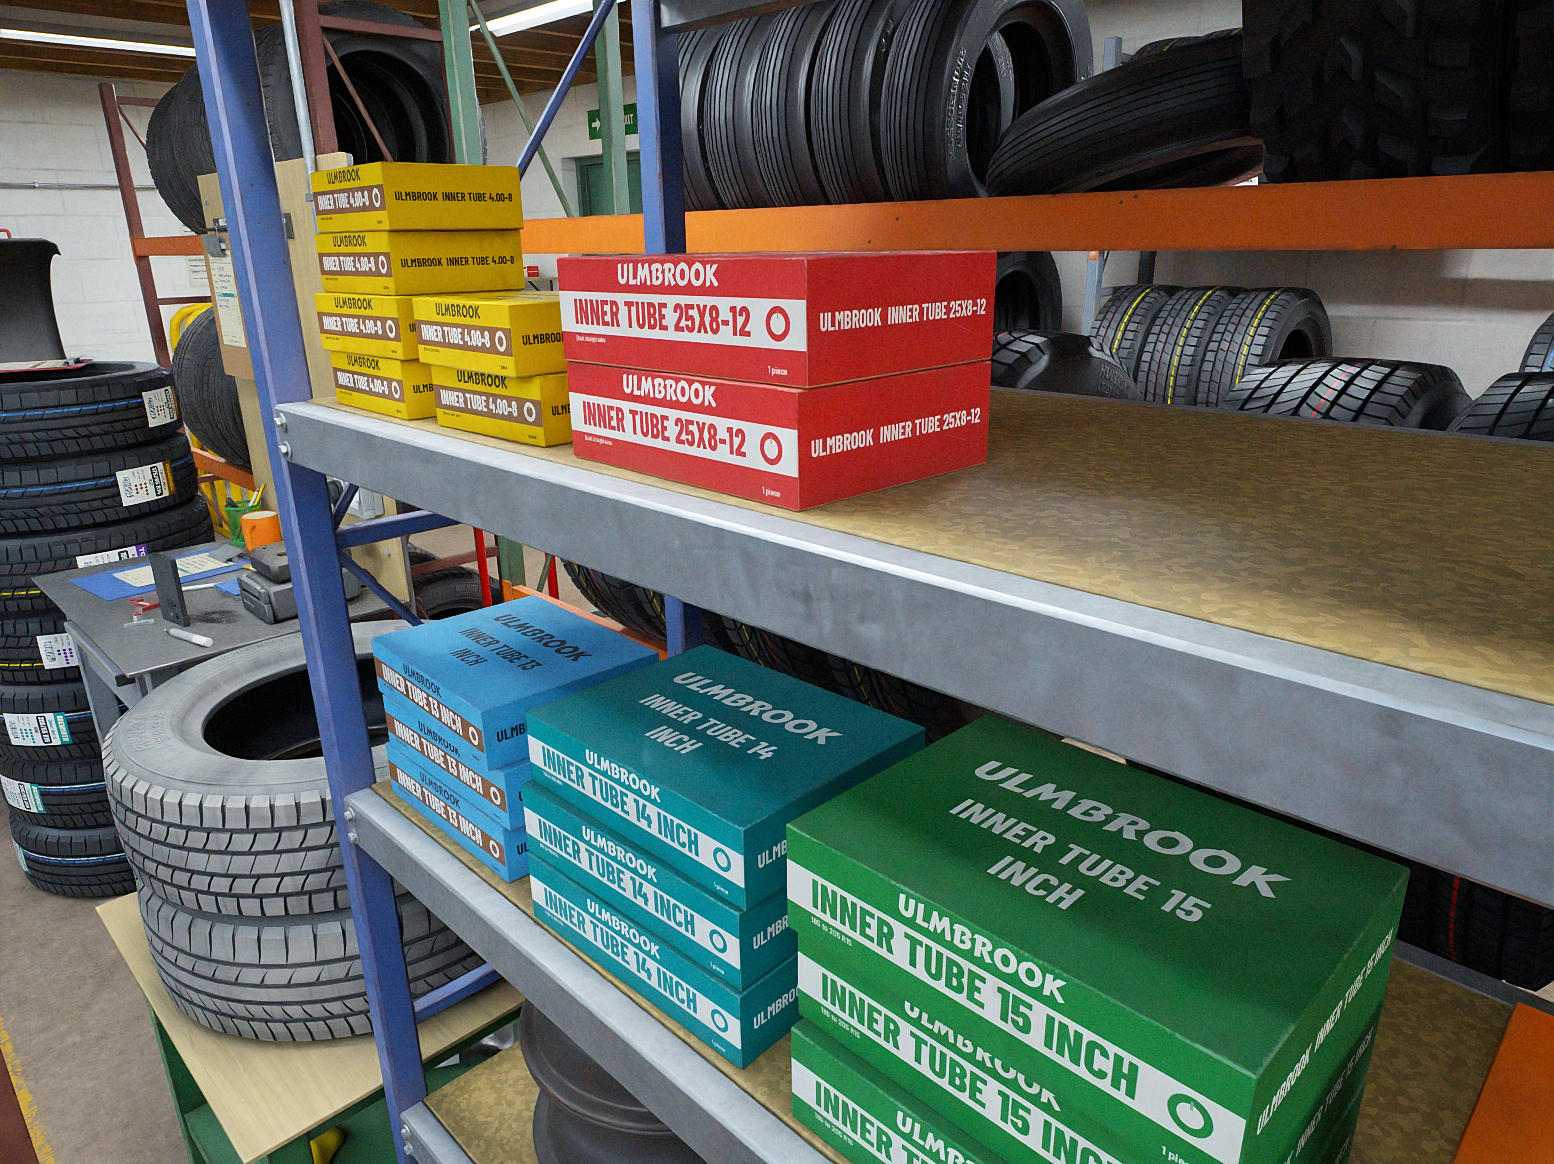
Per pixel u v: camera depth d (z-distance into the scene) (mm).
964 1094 571
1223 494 565
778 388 533
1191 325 2978
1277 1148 488
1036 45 1453
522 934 871
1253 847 582
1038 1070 512
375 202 801
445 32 1905
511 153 6336
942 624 442
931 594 442
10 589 2384
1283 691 343
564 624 1067
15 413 2295
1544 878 301
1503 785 303
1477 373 3061
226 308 2355
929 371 592
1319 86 893
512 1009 1437
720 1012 722
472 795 952
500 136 6376
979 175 1510
